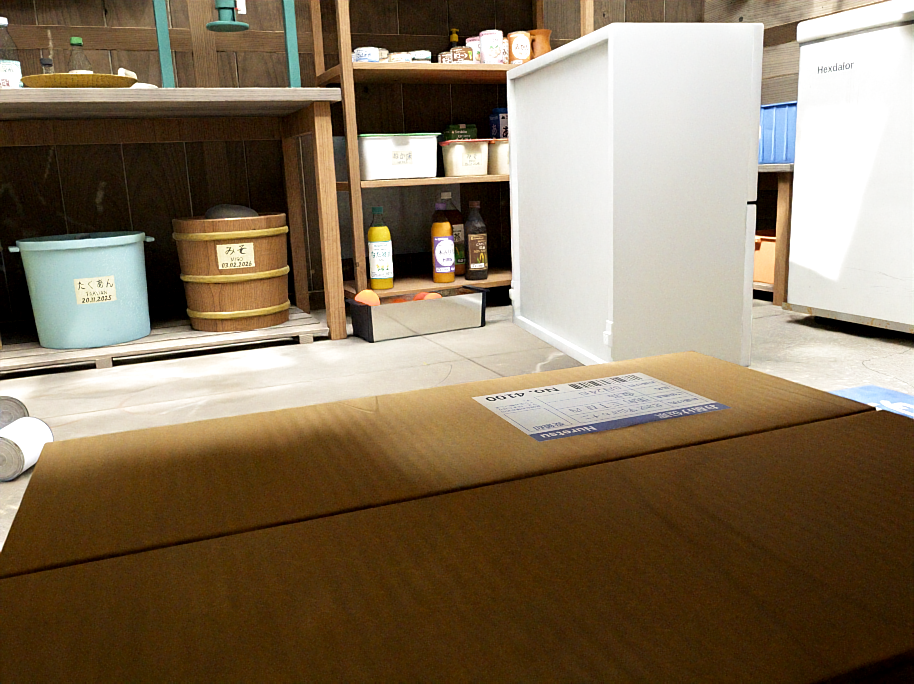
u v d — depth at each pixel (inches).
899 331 84.43
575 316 78.90
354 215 97.86
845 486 10.66
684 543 9.27
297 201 106.79
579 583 8.48
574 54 72.79
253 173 106.68
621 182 65.92
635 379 16.37
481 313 95.79
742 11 122.15
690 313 69.96
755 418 13.63
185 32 100.07
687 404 14.53
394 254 116.74
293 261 108.11
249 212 92.72
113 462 12.79
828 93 81.67
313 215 110.94
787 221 98.68
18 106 77.66
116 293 86.23
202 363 83.18
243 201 106.87
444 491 11.15
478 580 8.63
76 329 85.04
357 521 10.23
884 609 7.74
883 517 9.70
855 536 9.25
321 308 113.89
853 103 79.08
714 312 70.49
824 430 12.88
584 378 16.67
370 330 89.25
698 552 9.04
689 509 10.17
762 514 9.93
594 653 7.24
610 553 9.10
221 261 89.45
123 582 8.90
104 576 9.06
